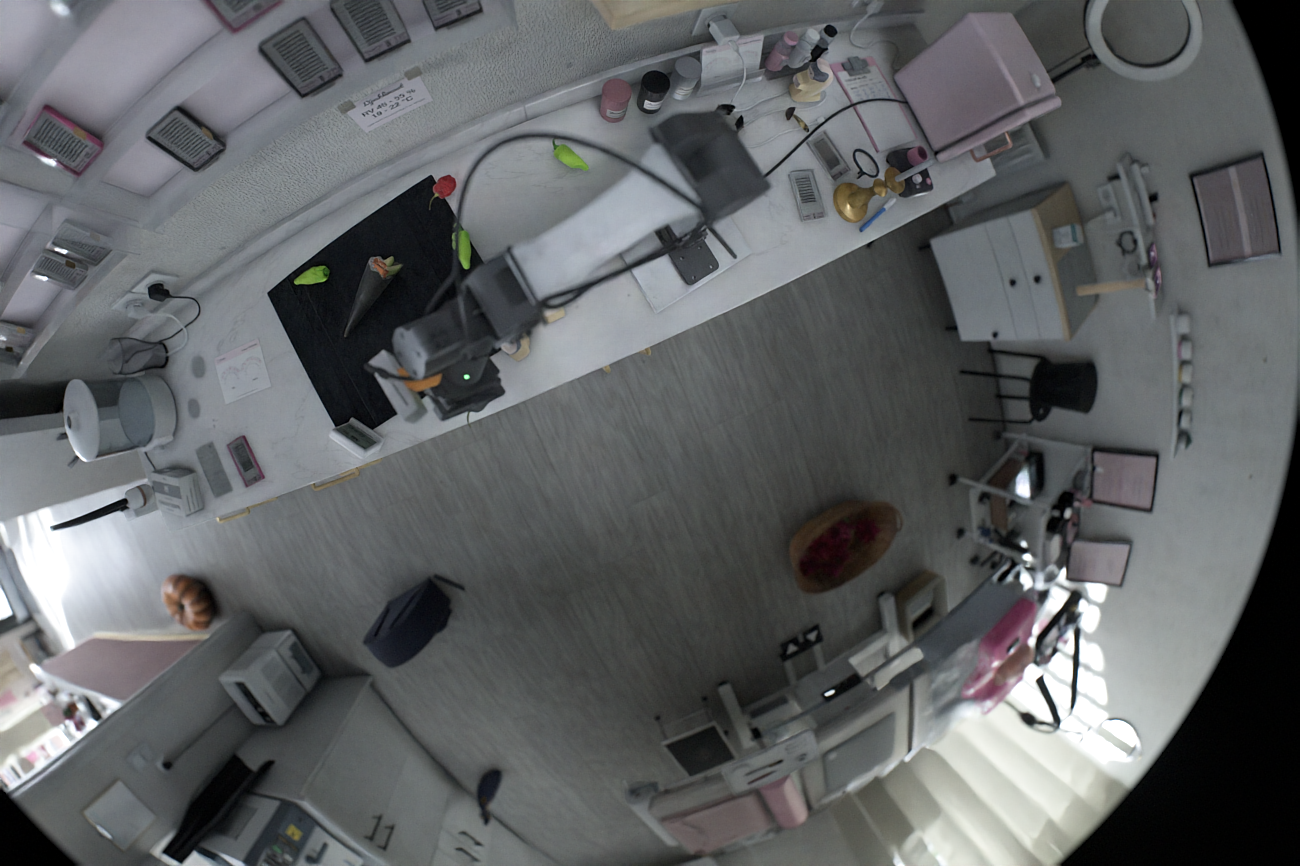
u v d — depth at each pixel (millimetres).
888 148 809
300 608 1637
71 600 1597
